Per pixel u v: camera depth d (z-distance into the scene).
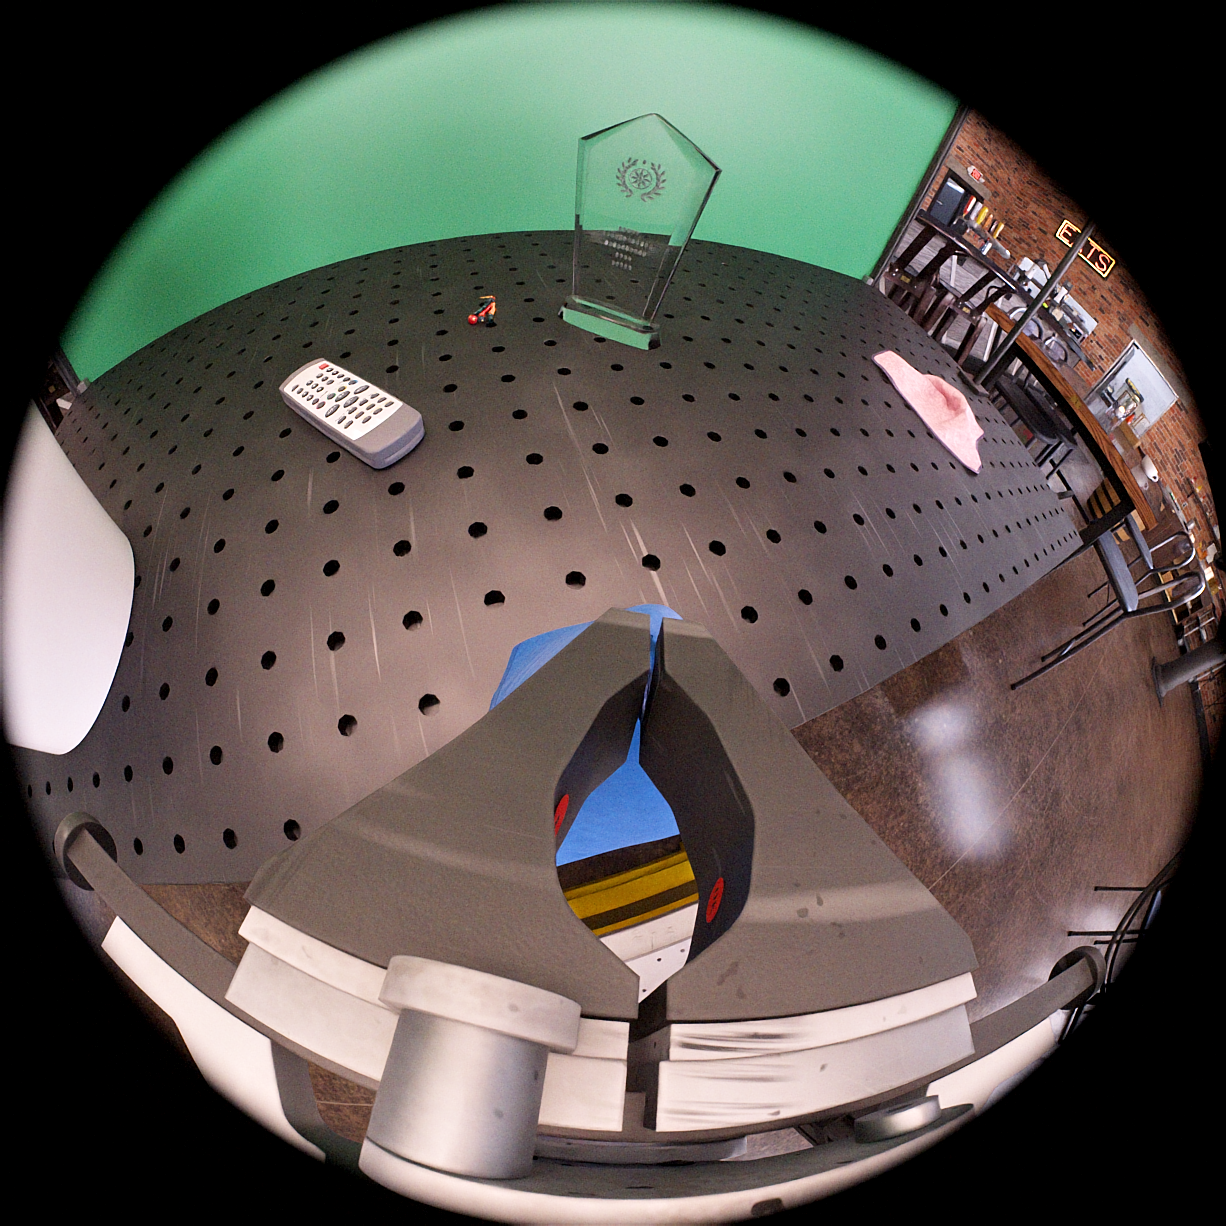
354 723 0.221
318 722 0.205
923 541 0.347
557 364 0.354
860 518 0.341
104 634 0.161
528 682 0.070
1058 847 1.013
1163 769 1.379
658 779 0.085
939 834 0.996
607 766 0.083
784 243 0.626
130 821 0.140
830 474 0.360
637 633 0.089
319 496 0.262
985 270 1.679
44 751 0.110
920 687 1.195
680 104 0.333
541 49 0.212
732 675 0.080
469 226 0.471
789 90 0.294
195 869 0.147
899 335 0.595
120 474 0.235
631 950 0.421
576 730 0.062
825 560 0.310
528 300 0.408
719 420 0.355
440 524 0.268
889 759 1.077
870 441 0.395
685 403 0.357
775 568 0.297
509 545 0.270
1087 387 1.086
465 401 0.318
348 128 0.236
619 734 0.081
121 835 0.133
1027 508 0.447
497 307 0.388
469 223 0.466
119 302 0.223
